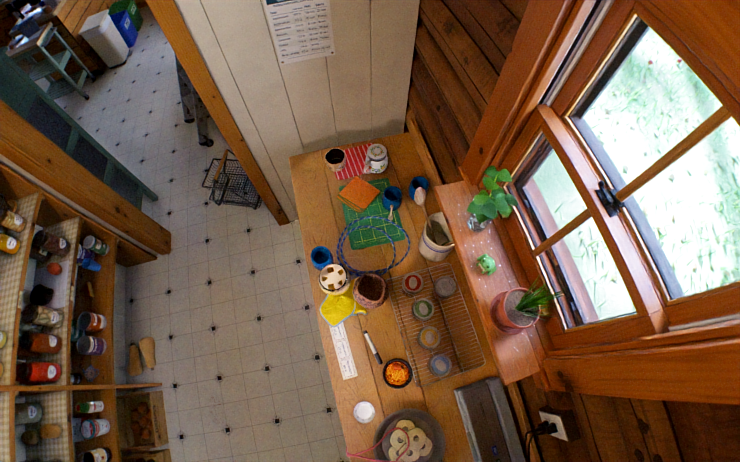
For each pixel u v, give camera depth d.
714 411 0.317
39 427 0.974
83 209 1.417
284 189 1.852
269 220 2.237
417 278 1.036
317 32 0.994
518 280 0.845
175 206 2.280
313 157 1.365
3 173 0.963
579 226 0.614
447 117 1.081
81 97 2.865
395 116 1.515
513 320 0.720
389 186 1.195
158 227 2.020
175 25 0.799
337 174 1.327
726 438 0.297
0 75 0.936
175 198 2.309
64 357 1.106
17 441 0.908
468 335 1.073
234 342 1.895
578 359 0.603
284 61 1.068
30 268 1.237
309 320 1.963
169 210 2.266
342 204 1.269
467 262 0.865
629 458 0.499
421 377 1.003
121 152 2.510
